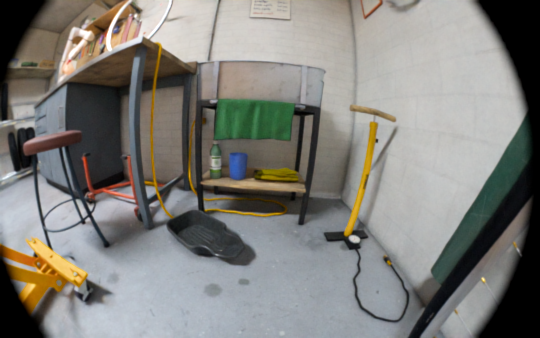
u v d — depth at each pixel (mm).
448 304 64
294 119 1079
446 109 299
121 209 769
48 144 211
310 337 279
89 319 144
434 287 244
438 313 71
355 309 346
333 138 1105
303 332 298
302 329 308
